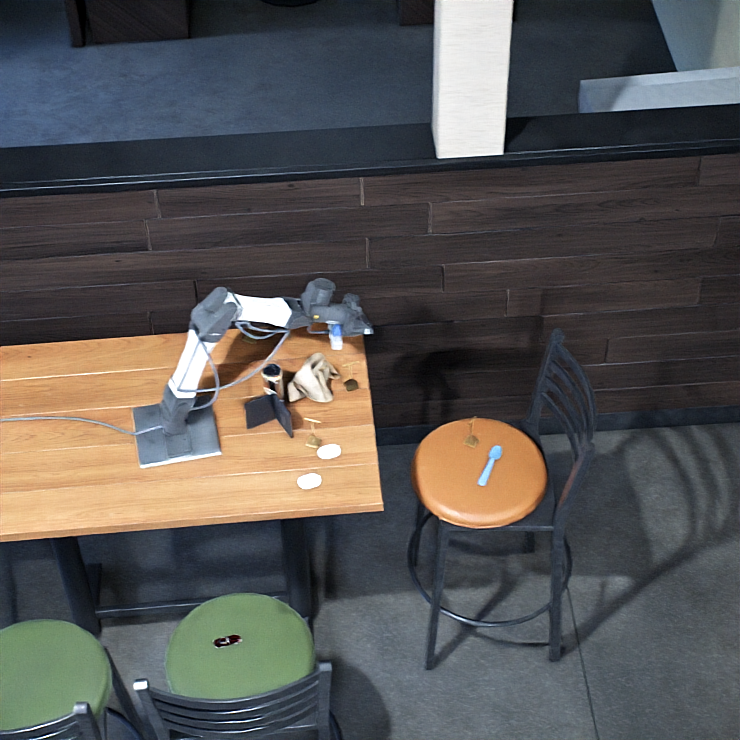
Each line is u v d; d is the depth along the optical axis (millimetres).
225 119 6713
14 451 3988
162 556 5010
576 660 4684
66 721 3431
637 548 4981
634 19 7183
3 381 4171
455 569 4941
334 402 4082
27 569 4988
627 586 4875
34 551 5040
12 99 6858
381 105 6756
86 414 4076
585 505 5115
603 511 5095
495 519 4152
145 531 5087
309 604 4715
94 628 4707
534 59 6975
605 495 5143
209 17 7294
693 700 4574
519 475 4243
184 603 4683
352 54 7043
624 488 5163
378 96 6805
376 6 7324
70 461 3958
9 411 4091
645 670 4652
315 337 4262
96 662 3846
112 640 4782
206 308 3784
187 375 3859
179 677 3808
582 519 5073
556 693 4603
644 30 7115
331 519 5101
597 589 4870
